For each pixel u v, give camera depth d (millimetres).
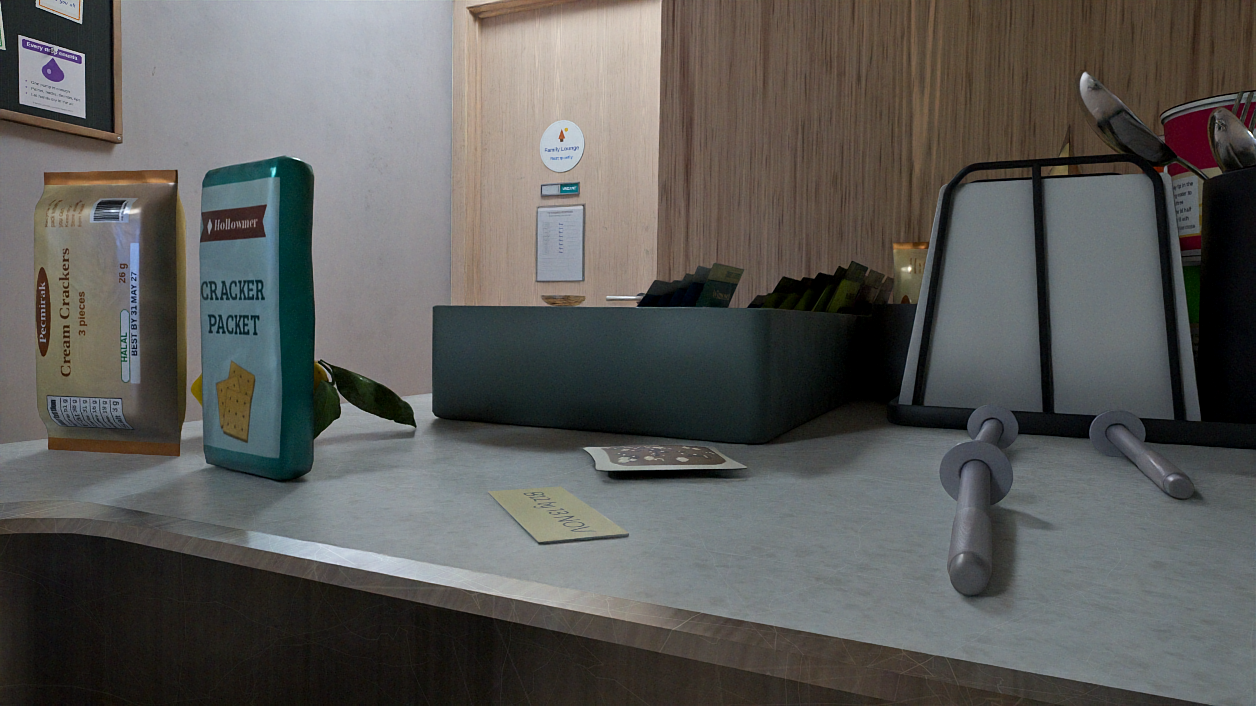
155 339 296
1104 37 719
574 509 227
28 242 1905
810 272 838
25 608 205
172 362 301
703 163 885
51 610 205
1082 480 286
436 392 427
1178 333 404
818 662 128
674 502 242
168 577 192
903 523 221
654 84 3028
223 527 201
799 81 837
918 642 138
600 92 3126
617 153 3103
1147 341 410
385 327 3022
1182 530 218
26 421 1914
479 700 153
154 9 2167
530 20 3251
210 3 2318
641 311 374
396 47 3027
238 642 182
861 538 204
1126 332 414
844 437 385
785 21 841
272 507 227
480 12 3317
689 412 365
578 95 3168
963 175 439
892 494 258
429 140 3217
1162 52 700
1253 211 382
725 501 244
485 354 412
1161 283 406
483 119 3365
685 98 891
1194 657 134
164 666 193
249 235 260
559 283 3232
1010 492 264
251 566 180
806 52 833
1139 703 115
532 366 400
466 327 417
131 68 2116
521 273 3308
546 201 3246
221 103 2361
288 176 255
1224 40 681
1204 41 687
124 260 293
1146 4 704
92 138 2025
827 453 337
